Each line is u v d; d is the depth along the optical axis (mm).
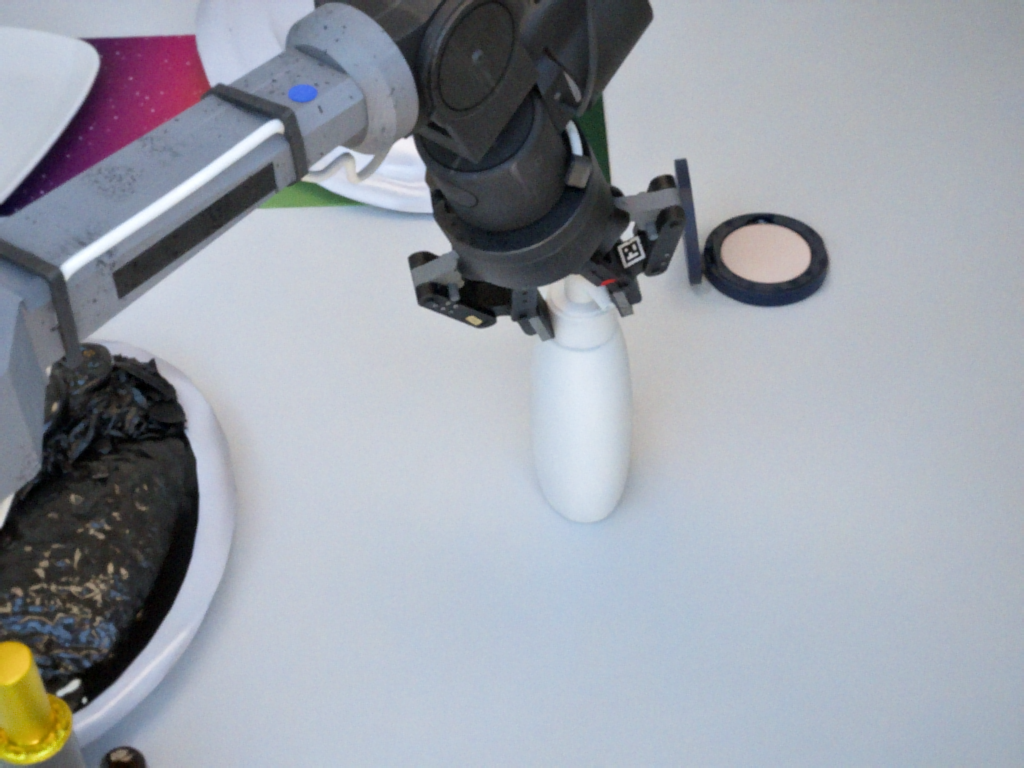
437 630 977
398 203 1211
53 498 1002
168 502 1012
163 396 1063
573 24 727
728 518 1028
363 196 1213
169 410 1057
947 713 933
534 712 939
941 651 960
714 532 1021
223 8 1312
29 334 563
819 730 927
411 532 1026
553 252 783
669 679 952
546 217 774
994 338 1126
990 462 1053
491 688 950
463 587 997
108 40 1368
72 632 947
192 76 1334
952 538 1014
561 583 998
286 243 1203
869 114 1288
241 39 1282
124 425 1045
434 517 1033
